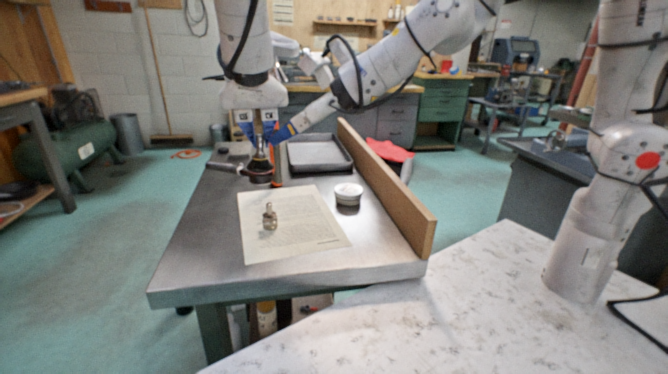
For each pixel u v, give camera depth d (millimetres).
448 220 2358
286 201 774
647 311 558
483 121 4121
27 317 1427
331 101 470
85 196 2491
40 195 2032
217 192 805
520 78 7711
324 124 3273
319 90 3076
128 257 1834
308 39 3436
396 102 3331
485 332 504
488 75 4188
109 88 3265
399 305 550
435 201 2637
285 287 543
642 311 558
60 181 2149
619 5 416
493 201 2678
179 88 3400
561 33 7416
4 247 1875
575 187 1406
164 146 3633
